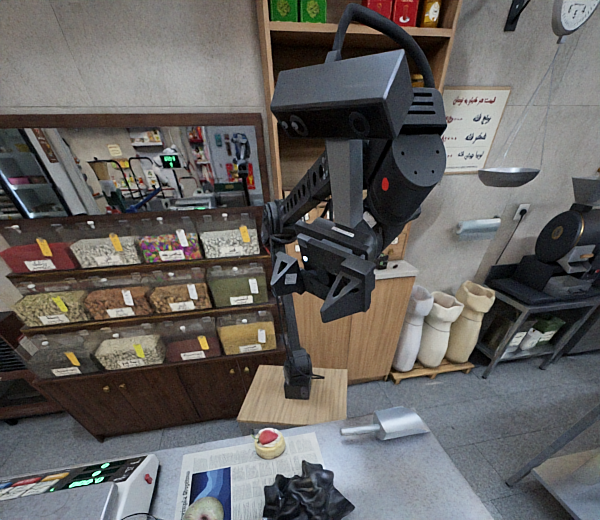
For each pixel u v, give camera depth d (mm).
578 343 2159
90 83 1083
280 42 1070
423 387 2169
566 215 1607
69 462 1706
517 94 1377
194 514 467
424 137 224
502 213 1801
